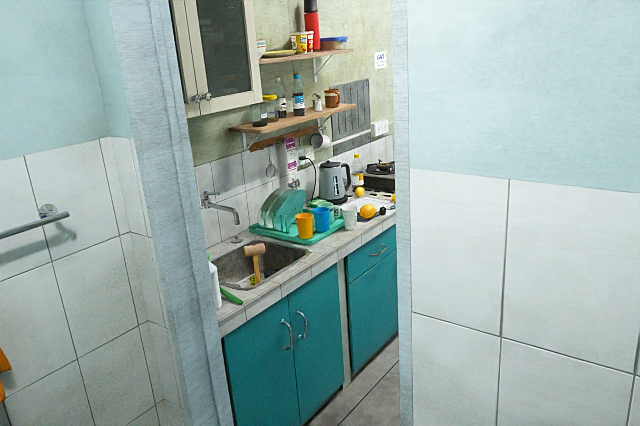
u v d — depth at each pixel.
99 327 1.515
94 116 1.410
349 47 3.174
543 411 0.904
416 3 0.817
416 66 0.849
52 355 1.413
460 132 0.839
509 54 0.758
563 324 0.834
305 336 2.213
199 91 1.969
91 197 1.437
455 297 0.940
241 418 2.014
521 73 0.756
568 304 0.819
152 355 1.685
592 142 0.728
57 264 1.387
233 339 1.912
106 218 1.483
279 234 2.493
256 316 1.997
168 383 1.697
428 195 0.909
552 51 0.723
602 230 0.756
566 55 0.714
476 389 0.974
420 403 1.068
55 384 1.432
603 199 0.742
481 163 0.833
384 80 3.559
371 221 2.654
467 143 0.837
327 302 2.384
